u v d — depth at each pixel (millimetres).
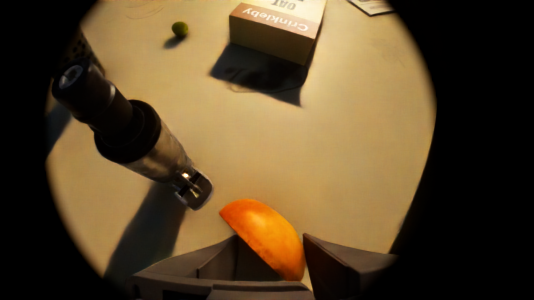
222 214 118
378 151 193
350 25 303
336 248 75
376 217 162
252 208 114
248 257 148
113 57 253
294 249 98
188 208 165
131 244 148
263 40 239
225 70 241
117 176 175
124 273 136
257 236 98
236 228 103
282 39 226
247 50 259
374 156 191
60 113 208
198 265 63
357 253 64
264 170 182
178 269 58
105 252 143
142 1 330
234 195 171
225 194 171
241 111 212
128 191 169
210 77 235
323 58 257
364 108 219
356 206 167
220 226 159
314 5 245
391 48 281
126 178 175
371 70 251
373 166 185
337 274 60
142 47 261
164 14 303
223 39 270
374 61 261
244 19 222
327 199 170
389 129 207
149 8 315
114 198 165
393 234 154
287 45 230
